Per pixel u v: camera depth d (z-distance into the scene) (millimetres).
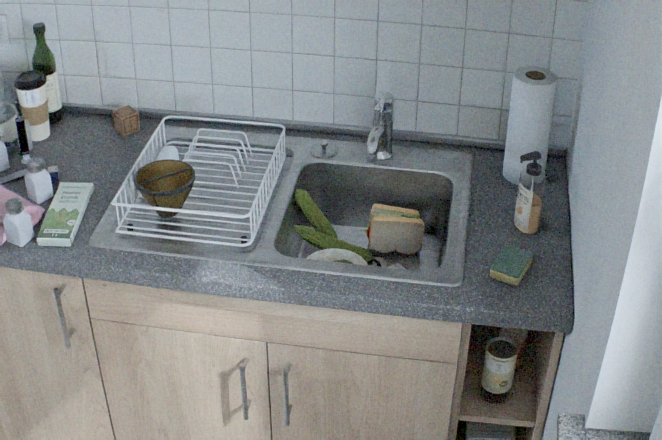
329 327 2016
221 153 2337
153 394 2228
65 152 2334
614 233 1479
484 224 2105
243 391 2106
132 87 2441
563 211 2147
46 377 2265
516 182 2227
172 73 2399
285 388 2078
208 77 2390
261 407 2190
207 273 1962
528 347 2350
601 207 1653
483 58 2241
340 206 2355
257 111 2424
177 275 1955
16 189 2203
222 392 2183
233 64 2358
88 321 2127
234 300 2016
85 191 2161
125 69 2413
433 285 1937
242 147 2325
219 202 2171
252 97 2403
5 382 2307
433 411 2110
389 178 2295
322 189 2338
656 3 1250
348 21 2244
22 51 2428
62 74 2450
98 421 2324
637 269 1340
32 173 2117
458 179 2242
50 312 2133
